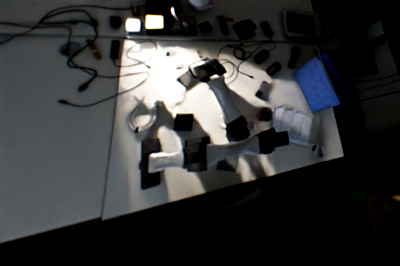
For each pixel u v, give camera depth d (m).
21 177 0.748
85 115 0.880
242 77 1.204
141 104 0.963
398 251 1.480
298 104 1.275
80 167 0.815
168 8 1.140
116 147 0.875
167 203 0.890
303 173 1.759
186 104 1.038
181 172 0.926
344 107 1.907
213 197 0.976
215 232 1.455
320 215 1.761
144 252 1.288
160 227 1.358
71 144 0.830
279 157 1.112
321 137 1.250
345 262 1.697
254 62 1.270
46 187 0.762
